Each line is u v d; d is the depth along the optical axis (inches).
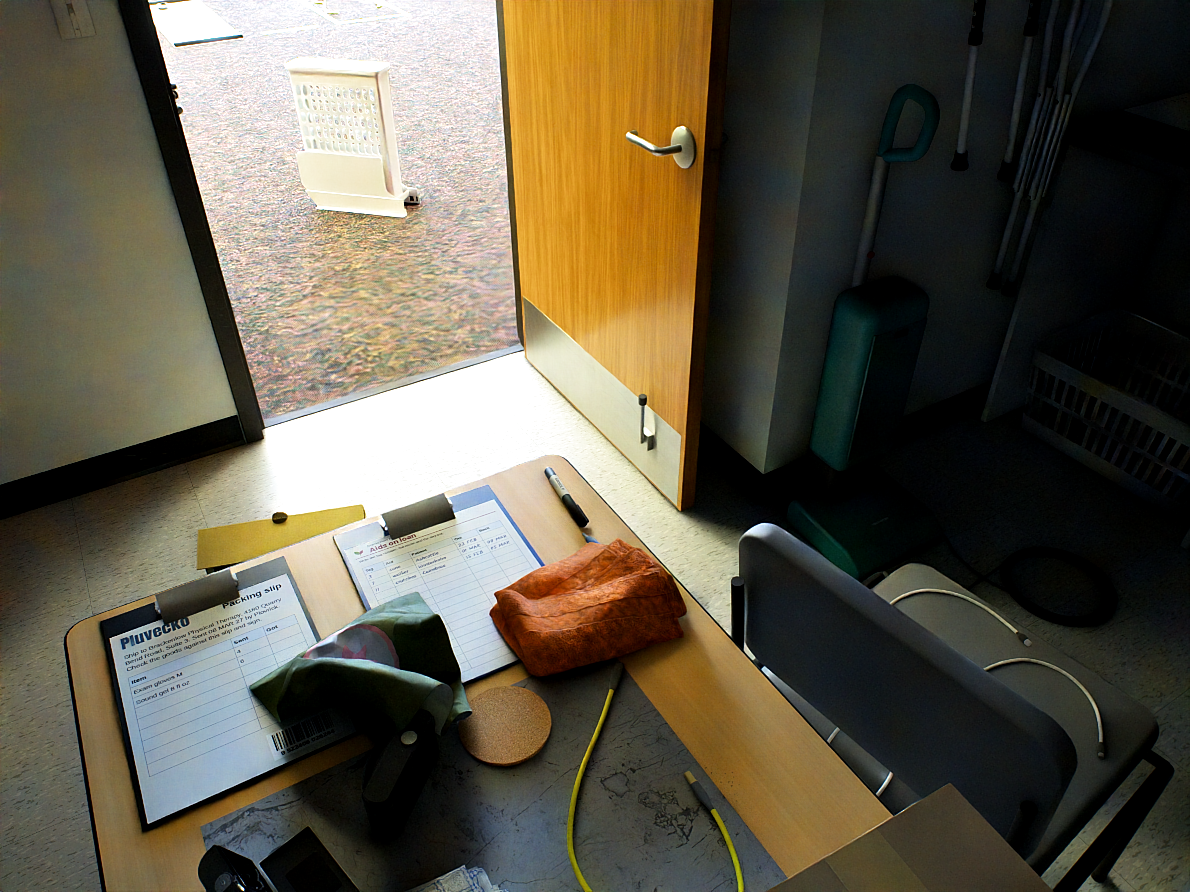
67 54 76.52
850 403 81.62
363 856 33.77
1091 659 78.58
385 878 33.09
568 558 45.90
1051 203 90.56
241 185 170.20
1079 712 52.75
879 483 93.02
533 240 104.67
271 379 115.80
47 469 94.63
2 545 91.24
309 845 33.97
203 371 97.92
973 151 83.59
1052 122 81.51
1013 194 90.23
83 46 76.82
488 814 35.13
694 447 89.71
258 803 35.53
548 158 94.83
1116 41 85.92
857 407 81.73
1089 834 65.60
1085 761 50.31
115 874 33.26
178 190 86.52
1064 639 80.43
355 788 36.05
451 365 117.90
